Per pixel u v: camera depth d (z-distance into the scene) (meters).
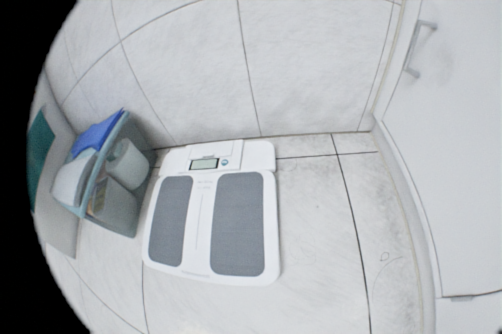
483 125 0.097
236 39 0.216
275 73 0.279
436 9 0.101
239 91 0.301
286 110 0.354
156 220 0.256
